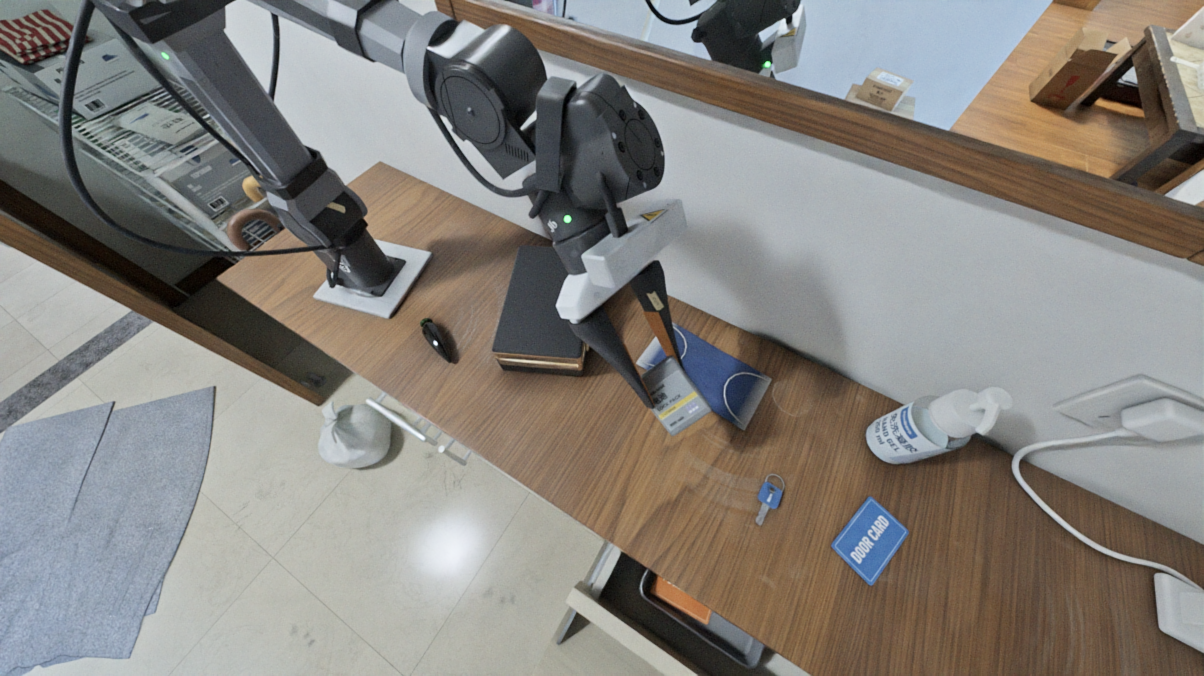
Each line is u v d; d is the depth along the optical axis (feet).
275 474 4.428
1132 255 0.963
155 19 0.945
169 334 5.331
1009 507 1.528
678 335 1.894
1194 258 0.865
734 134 1.255
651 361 1.821
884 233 1.247
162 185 2.845
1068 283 1.083
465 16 1.367
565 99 0.809
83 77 3.000
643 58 1.162
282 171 1.396
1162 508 1.495
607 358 1.151
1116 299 1.052
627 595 1.743
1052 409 1.417
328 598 3.846
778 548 1.449
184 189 3.095
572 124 0.771
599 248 0.867
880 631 1.326
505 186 2.123
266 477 4.411
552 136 0.784
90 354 5.163
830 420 1.699
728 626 1.682
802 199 1.304
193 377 5.015
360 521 4.197
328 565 3.988
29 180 4.001
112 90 3.155
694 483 1.562
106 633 3.645
